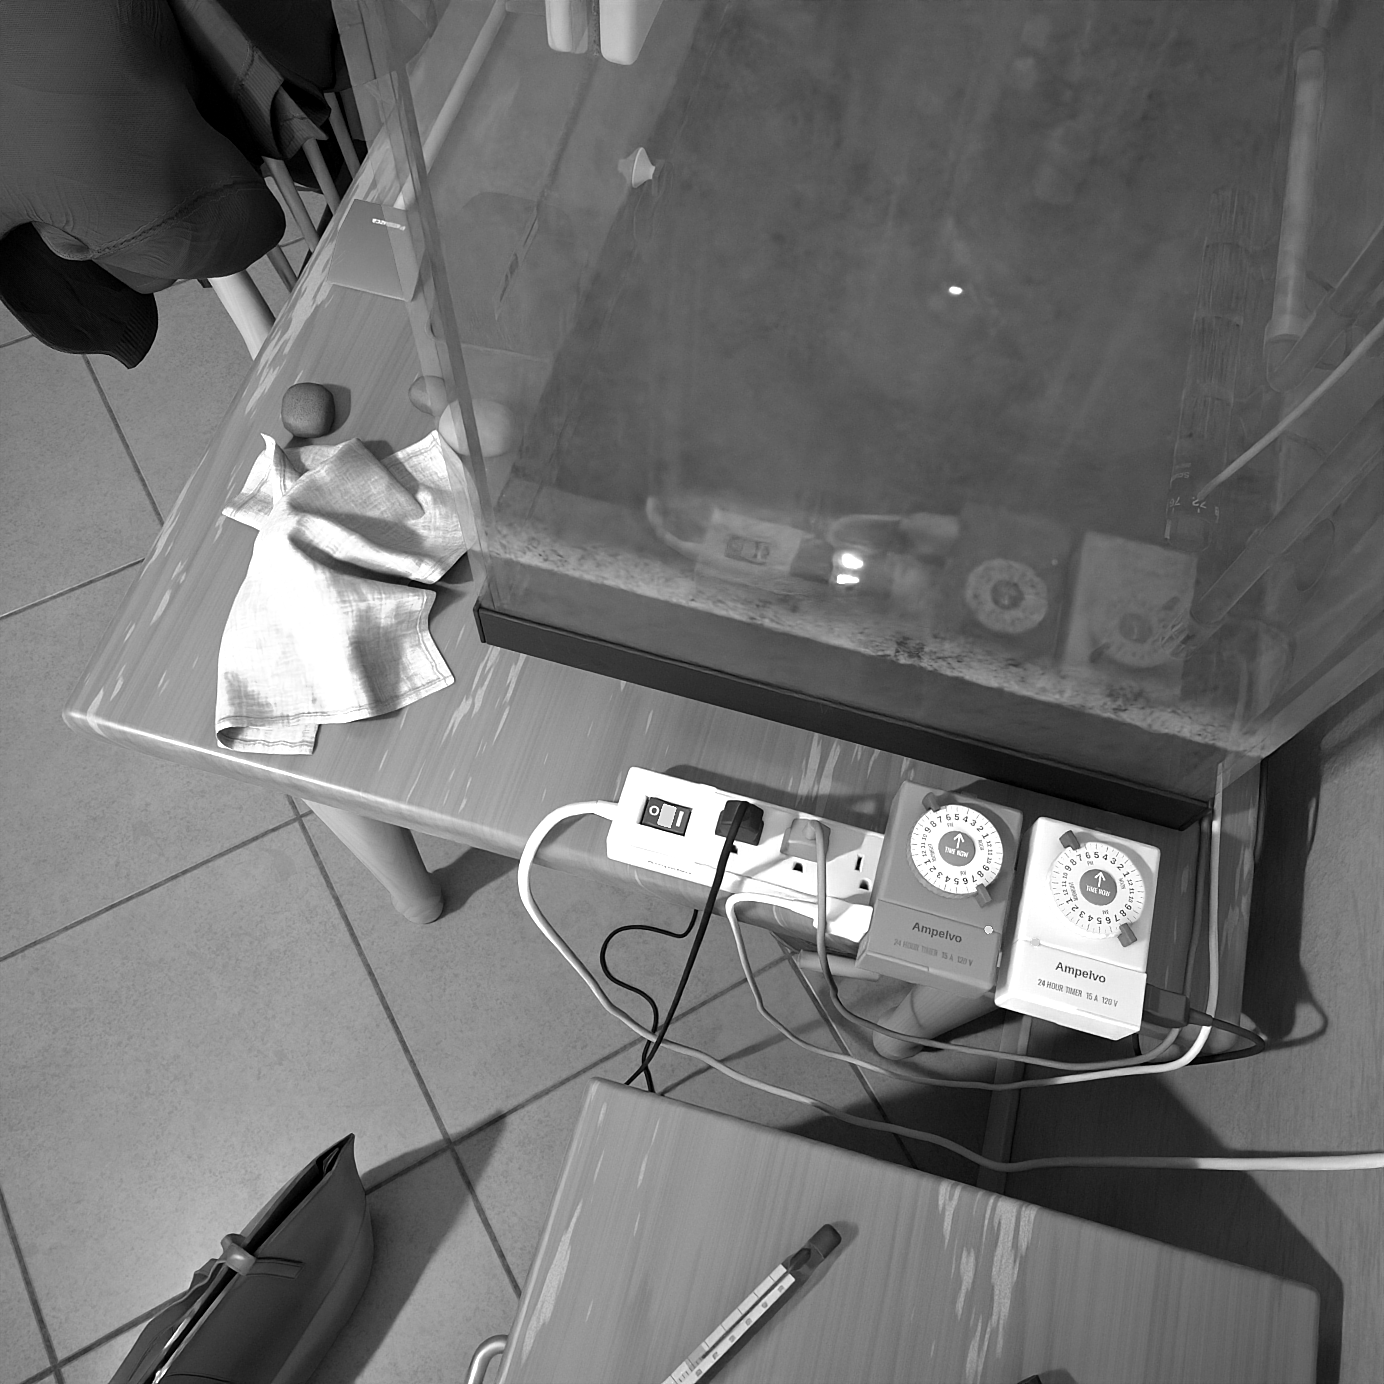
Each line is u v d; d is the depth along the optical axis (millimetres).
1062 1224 635
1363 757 786
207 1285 1093
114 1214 1341
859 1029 1459
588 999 1459
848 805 768
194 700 777
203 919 1478
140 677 782
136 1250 1327
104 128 883
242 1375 1111
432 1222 1352
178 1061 1409
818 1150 645
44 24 845
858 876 714
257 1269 1059
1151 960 736
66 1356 1283
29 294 993
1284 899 842
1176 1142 910
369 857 1194
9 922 1466
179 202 938
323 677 780
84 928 1467
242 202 997
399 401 880
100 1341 1290
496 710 784
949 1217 634
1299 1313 623
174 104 923
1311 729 873
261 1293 1095
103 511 1705
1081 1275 626
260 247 1030
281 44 1032
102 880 1492
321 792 761
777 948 1495
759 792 769
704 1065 1434
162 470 1737
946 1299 618
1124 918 664
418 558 788
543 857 752
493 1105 1405
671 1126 647
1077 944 666
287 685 779
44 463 1733
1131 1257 630
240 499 830
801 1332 609
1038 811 772
